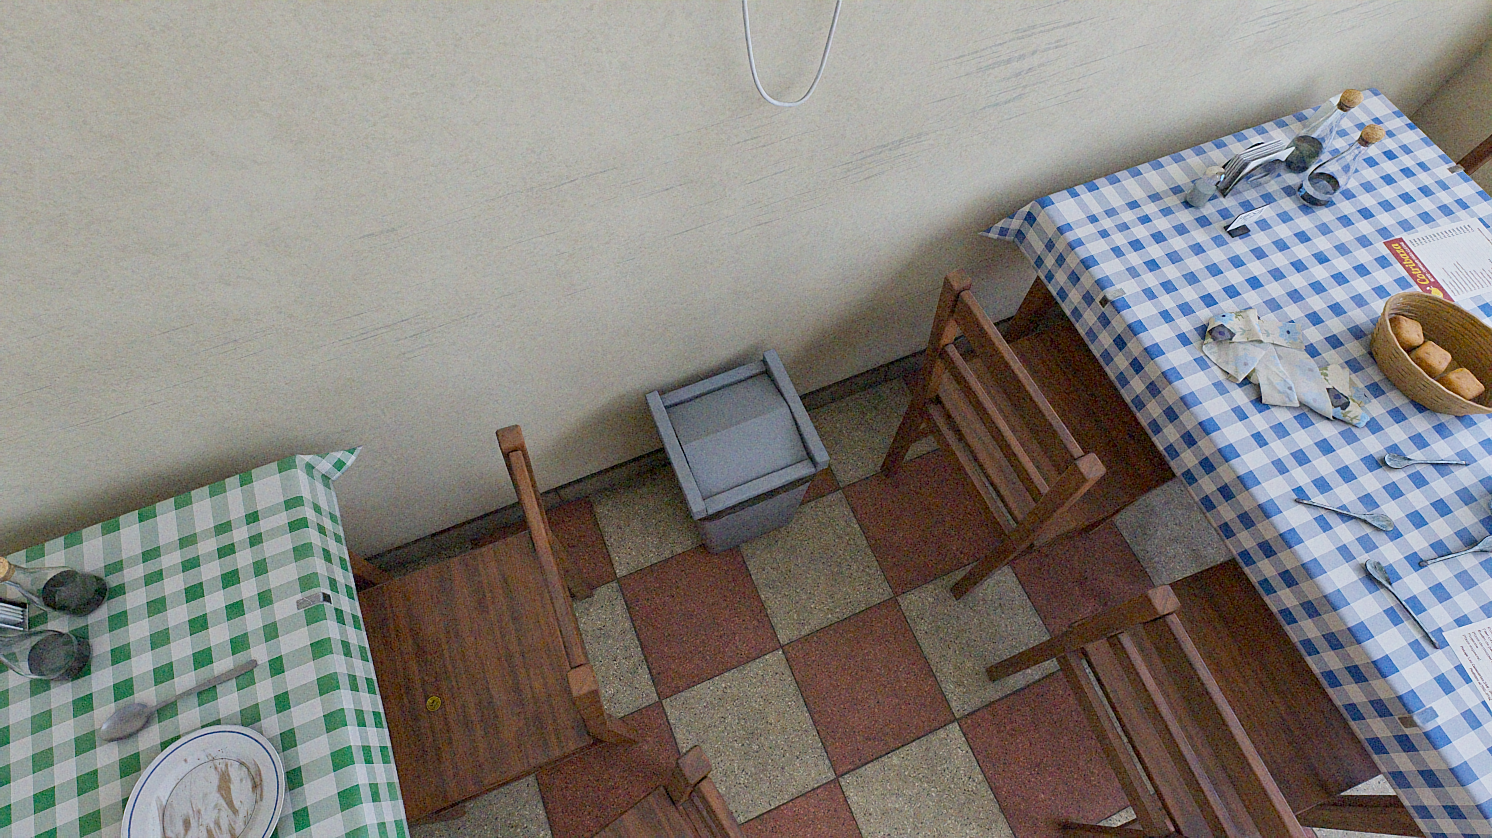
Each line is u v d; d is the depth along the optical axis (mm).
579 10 836
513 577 1405
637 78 942
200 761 984
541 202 1052
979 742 1718
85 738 1000
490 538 1895
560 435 1641
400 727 1291
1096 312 1383
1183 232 1409
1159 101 1469
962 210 1519
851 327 1762
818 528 1926
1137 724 1320
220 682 1029
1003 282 1888
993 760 1703
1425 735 1044
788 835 1630
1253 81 1548
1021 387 1140
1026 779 1688
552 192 1045
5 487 1103
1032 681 1778
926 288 1747
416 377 1270
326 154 861
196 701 1023
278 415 1211
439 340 1213
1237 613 1407
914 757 1701
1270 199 1448
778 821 1641
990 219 1595
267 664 1045
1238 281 1363
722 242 1293
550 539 1413
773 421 1549
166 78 727
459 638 1356
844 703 1748
